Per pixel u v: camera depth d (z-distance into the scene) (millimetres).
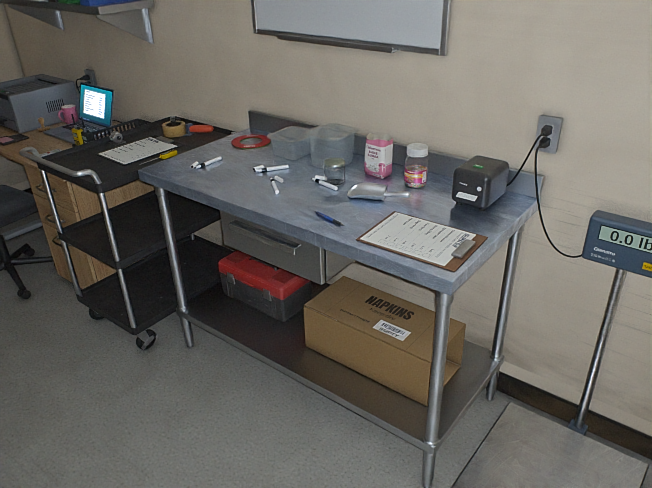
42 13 3226
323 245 1742
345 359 2200
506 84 1841
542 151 1835
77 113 3433
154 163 2364
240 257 2606
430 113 2056
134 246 2516
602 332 1906
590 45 1642
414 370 1983
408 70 2040
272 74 2455
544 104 1792
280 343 2351
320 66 2277
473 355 2255
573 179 1832
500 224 1759
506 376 2326
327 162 2024
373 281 2591
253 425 2260
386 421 1972
